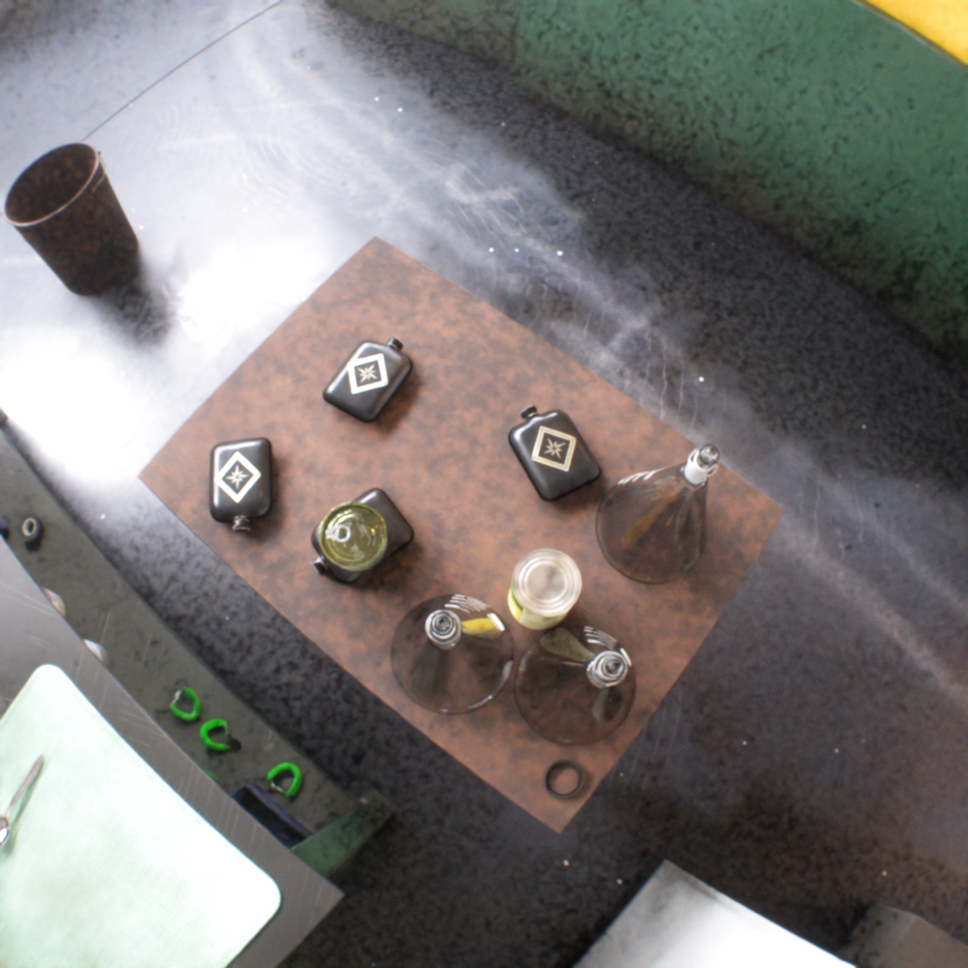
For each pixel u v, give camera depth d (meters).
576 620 0.856
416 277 1.037
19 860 0.569
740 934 0.743
